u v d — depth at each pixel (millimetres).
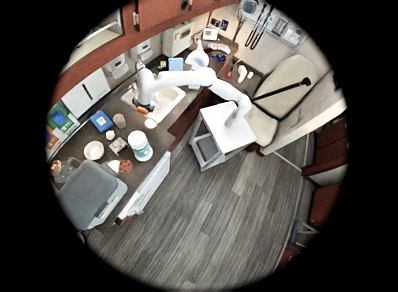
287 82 1531
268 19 1213
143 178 826
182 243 1450
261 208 1804
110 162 819
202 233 1537
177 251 1404
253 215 1743
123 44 507
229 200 1766
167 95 1265
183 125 1453
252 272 1427
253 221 1710
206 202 1697
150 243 1383
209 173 1862
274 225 1737
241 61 1801
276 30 1276
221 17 1498
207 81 684
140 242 1365
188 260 1384
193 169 1838
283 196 1946
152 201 1573
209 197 1730
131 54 918
